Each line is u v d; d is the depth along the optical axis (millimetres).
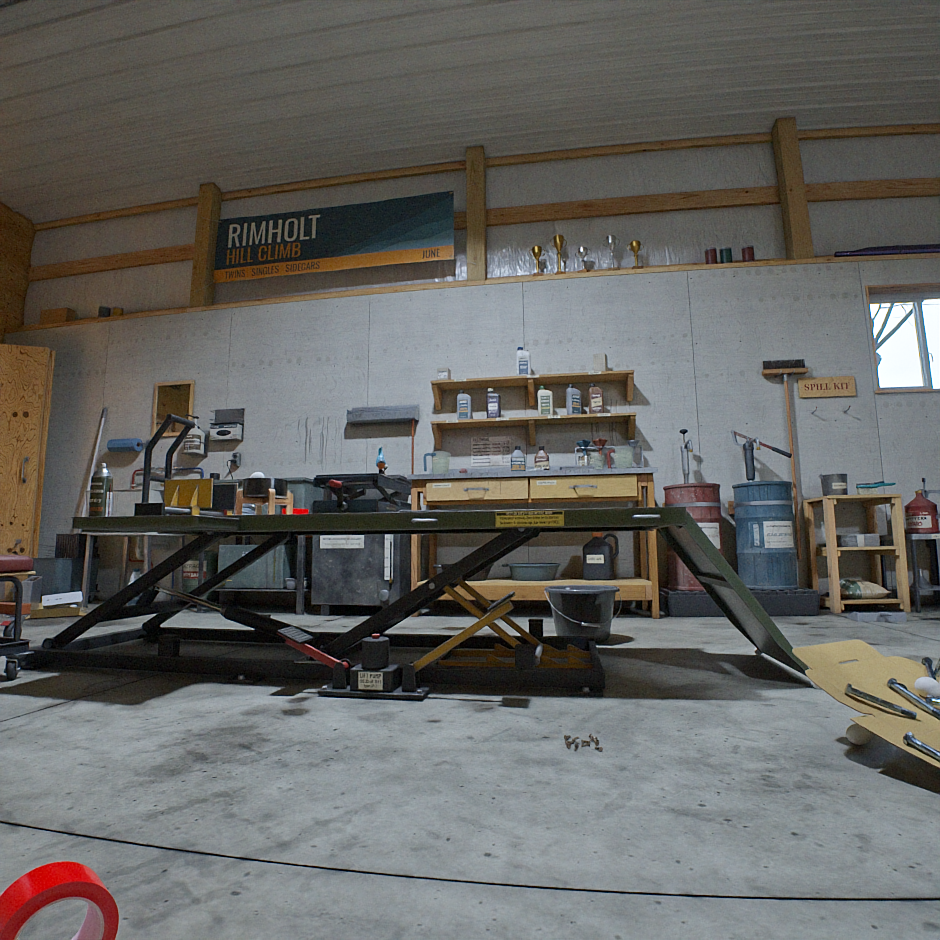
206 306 4691
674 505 3549
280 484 2028
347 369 4416
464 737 1277
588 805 924
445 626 3101
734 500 3614
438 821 875
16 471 4383
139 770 1059
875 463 3726
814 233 4152
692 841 795
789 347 3910
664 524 1675
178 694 1638
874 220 4098
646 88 3894
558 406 4118
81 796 933
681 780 1013
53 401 4836
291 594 4262
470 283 4339
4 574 1749
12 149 4288
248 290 4863
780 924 600
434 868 740
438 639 2375
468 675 1720
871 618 2928
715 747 1176
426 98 3982
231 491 2374
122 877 698
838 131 4197
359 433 4334
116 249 5163
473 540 4095
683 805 912
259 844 797
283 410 4460
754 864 726
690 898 659
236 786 1000
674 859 749
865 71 3657
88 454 4707
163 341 4723
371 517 1820
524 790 988
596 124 4243
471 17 3330
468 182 4476
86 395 4785
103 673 1891
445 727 1351
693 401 3971
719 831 821
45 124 4055
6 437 4386
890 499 3360
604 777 1038
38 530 4439
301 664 1807
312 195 4886
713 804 911
